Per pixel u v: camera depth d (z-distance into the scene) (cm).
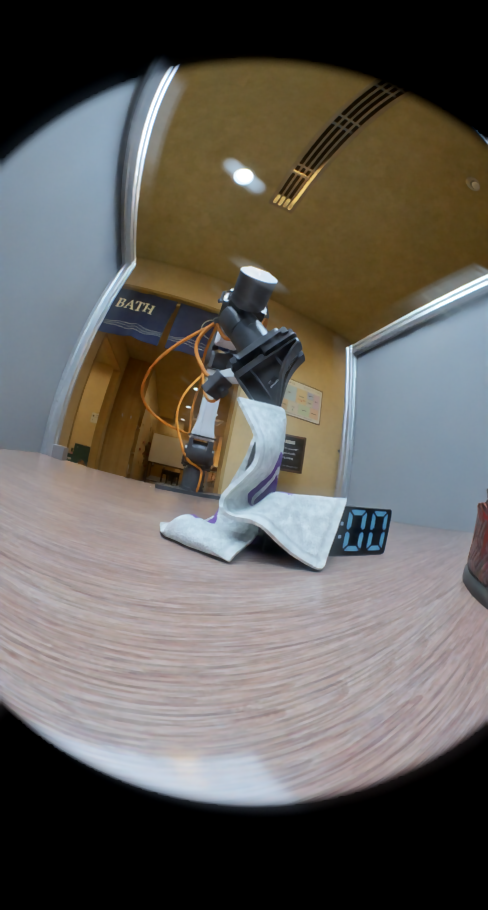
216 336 58.0
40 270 22.4
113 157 15.9
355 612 10.2
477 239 58.4
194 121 33.4
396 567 18.4
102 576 9.1
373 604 11.0
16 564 5.5
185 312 150.5
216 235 126.7
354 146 41.9
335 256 128.8
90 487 30.1
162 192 85.6
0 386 23.3
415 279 121.1
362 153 44.9
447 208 52.9
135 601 8.2
